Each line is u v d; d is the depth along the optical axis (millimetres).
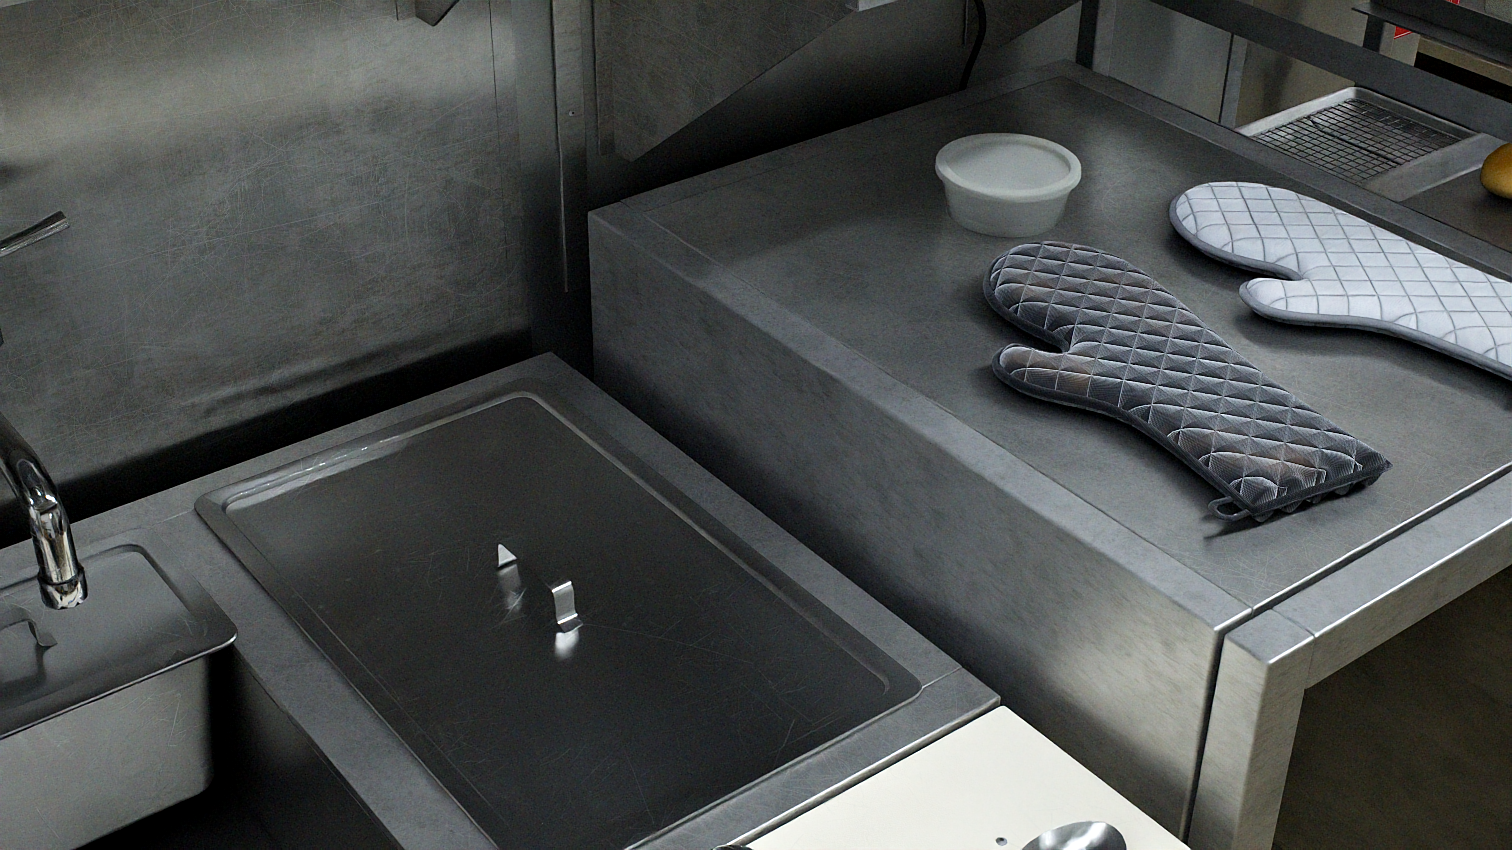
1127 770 1324
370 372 1686
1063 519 1302
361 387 1687
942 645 1455
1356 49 1751
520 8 1619
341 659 1389
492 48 1617
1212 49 2223
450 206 1662
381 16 1540
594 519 1545
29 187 1422
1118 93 1902
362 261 1631
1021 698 1396
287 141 1537
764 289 1565
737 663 1398
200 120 1483
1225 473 1310
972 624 1415
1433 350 1493
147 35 1427
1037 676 1372
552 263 1760
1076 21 2057
